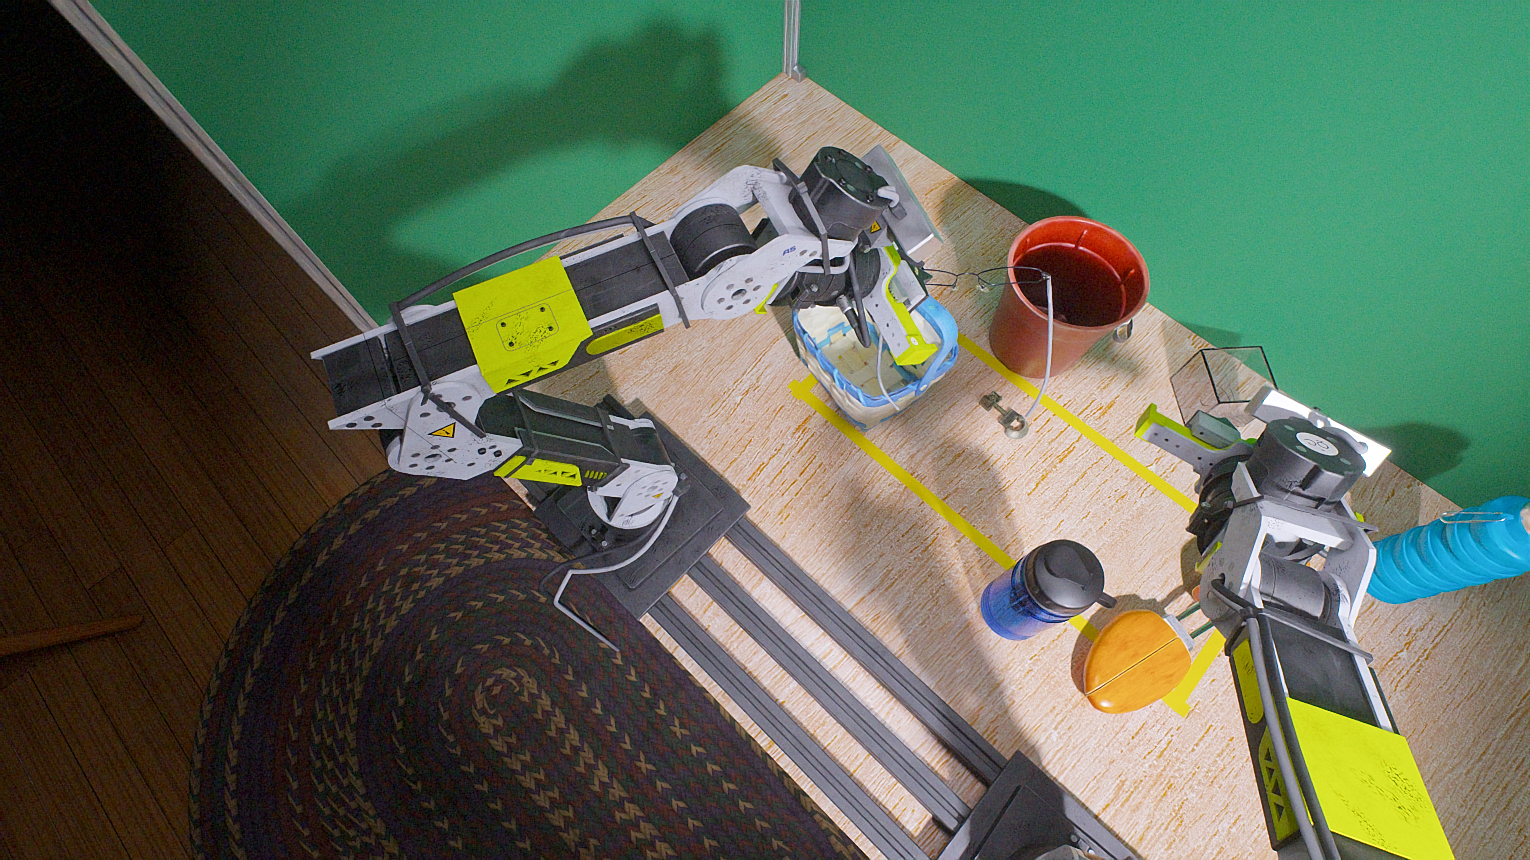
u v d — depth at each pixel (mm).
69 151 2224
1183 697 827
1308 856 357
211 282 2028
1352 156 735
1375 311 823
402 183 828
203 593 1682
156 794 1516
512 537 1722
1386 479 930
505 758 1531
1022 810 738
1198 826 776
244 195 692
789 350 1013
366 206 813
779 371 1000
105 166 2199
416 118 789
